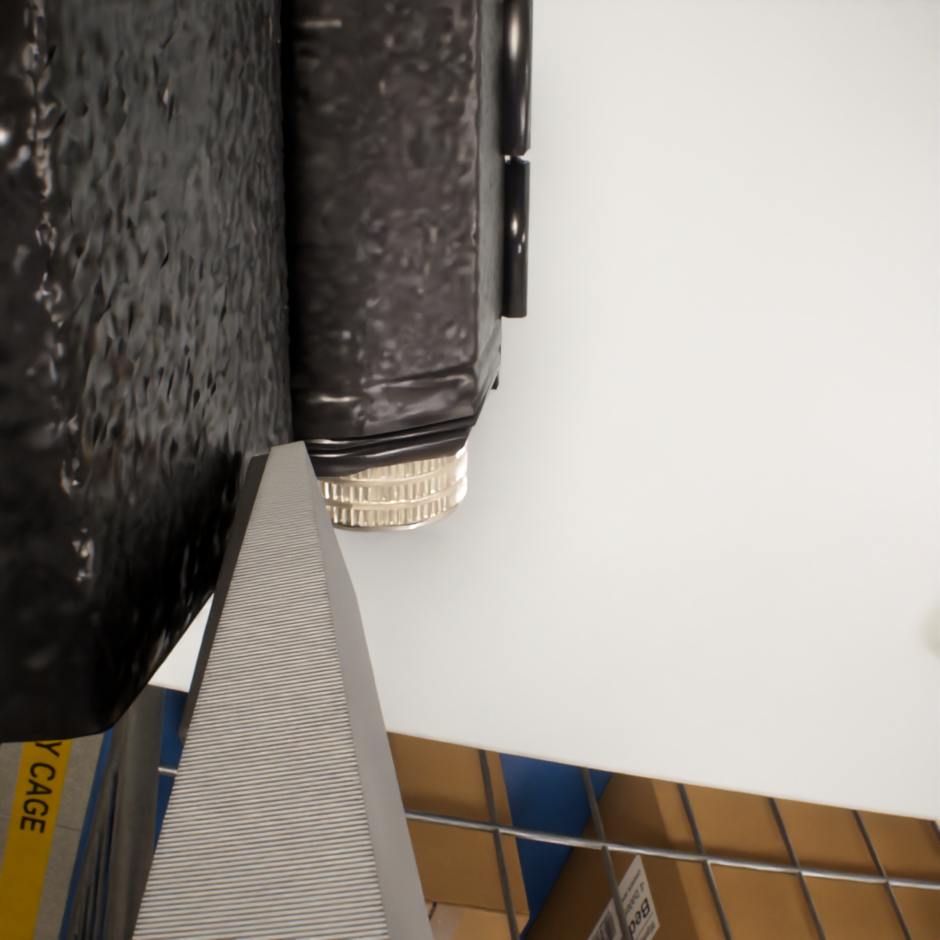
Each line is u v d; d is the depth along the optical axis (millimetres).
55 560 82
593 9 231
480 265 140
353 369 137
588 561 293
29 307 76
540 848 1311
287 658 86
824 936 1014
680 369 271
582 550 291
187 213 93
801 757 332
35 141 73
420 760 1122
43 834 1485
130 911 810
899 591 308
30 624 84
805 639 312
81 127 76
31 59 71
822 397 278
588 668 308
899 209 257
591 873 1258
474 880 1026
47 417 79
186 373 96
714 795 1188
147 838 868
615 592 298
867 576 304
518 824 1290
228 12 97
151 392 90
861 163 251
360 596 291
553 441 276
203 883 70
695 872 1096
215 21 94
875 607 309
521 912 1015
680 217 253
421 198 134
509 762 1245
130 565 89
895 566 304
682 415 276
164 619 96
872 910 1119
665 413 276
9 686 85
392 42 126
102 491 84
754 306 265
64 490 81
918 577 306
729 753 328
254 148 107
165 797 1223
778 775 334
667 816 1145
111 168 81
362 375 138
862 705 325
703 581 299
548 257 255
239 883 70
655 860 1138
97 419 83
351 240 132
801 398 277
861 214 257
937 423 284
